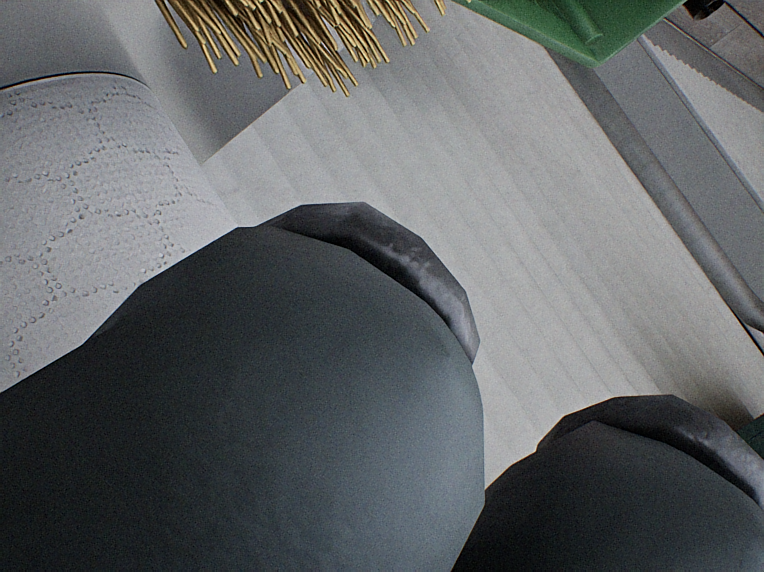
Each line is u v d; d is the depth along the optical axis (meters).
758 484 0.071
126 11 0.348
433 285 0.060
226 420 0.051
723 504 0.065
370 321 0.054
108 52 0.361
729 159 2.980
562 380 1.201
